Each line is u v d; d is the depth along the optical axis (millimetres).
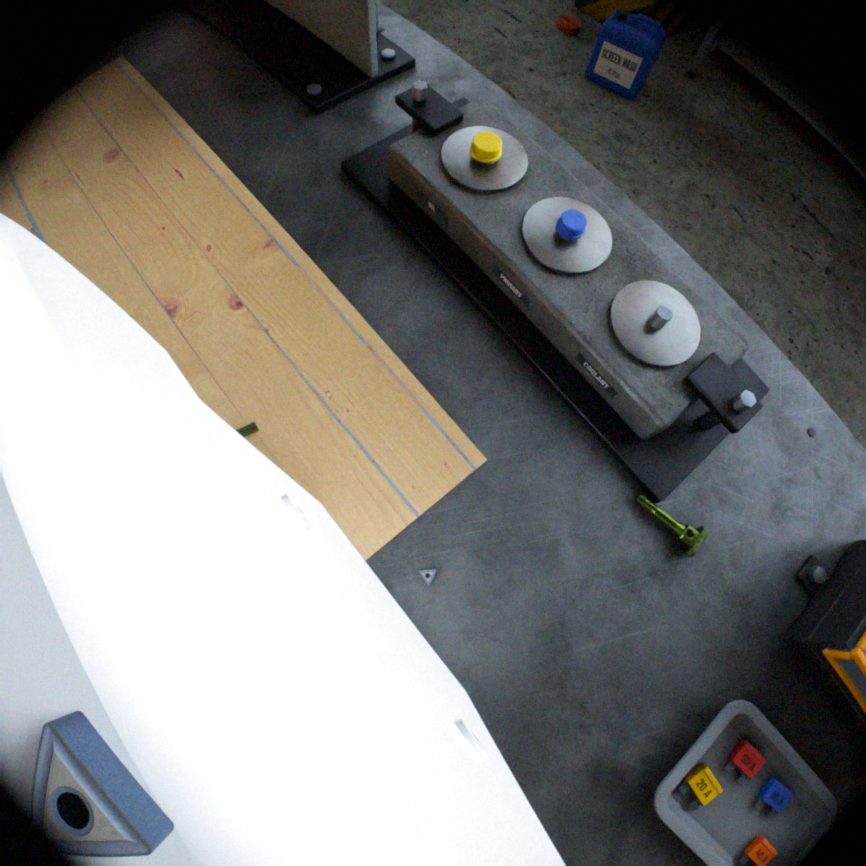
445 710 189
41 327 60
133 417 73
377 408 427
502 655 389
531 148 443
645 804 366
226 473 113
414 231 462
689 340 398
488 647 390
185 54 529
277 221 471
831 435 453
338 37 495
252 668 53
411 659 210
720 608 407
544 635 394
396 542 405
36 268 72
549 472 426
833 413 459
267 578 82
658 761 375
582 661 391
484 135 414
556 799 364
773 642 402
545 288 406
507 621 395
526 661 389
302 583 105
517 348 444
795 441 448
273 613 71
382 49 524
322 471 412
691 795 365
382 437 422
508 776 211
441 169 430
